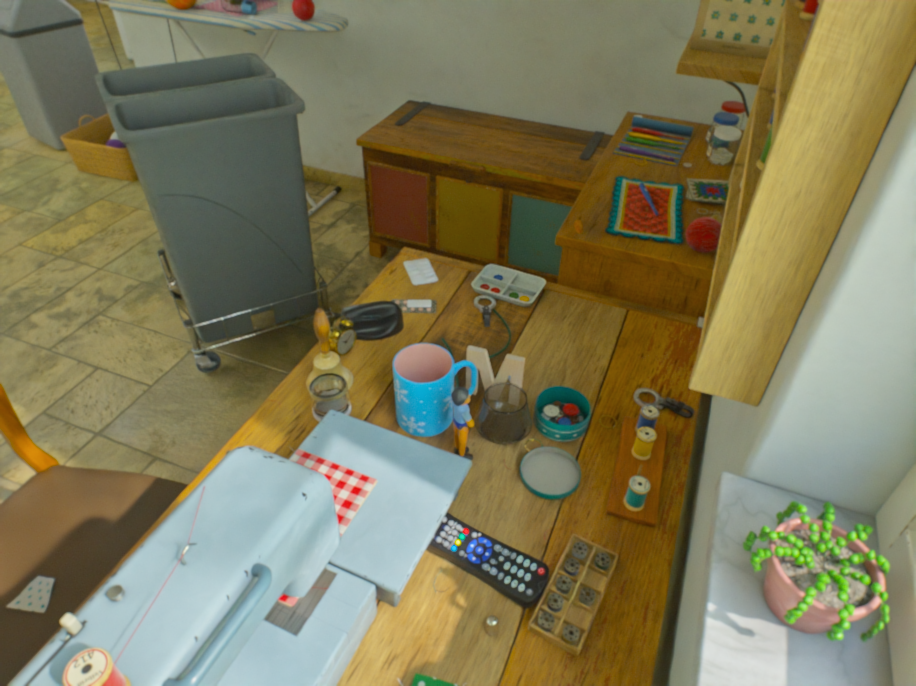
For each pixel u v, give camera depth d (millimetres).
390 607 825
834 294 534
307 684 681
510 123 2637
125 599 524
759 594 584
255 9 2551
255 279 2121
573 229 1407
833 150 517
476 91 2757
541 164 2346
